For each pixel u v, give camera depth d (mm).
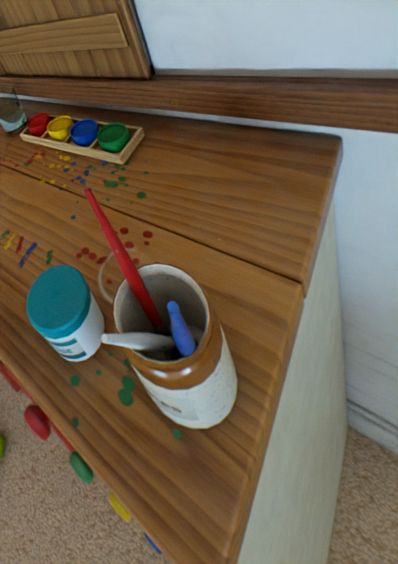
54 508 893
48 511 893
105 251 434
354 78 381
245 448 249
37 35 667
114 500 549
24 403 1120
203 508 235
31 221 534
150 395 277
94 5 538
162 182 489
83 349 331
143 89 550
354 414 756
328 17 368
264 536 316
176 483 249
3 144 776
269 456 311
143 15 524
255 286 332
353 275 551
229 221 398
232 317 319
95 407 306
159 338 259
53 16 617
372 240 491
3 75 880
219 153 489
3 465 1010
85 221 489
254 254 357
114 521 832
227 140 503
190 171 484
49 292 345
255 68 456
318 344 454
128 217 463
